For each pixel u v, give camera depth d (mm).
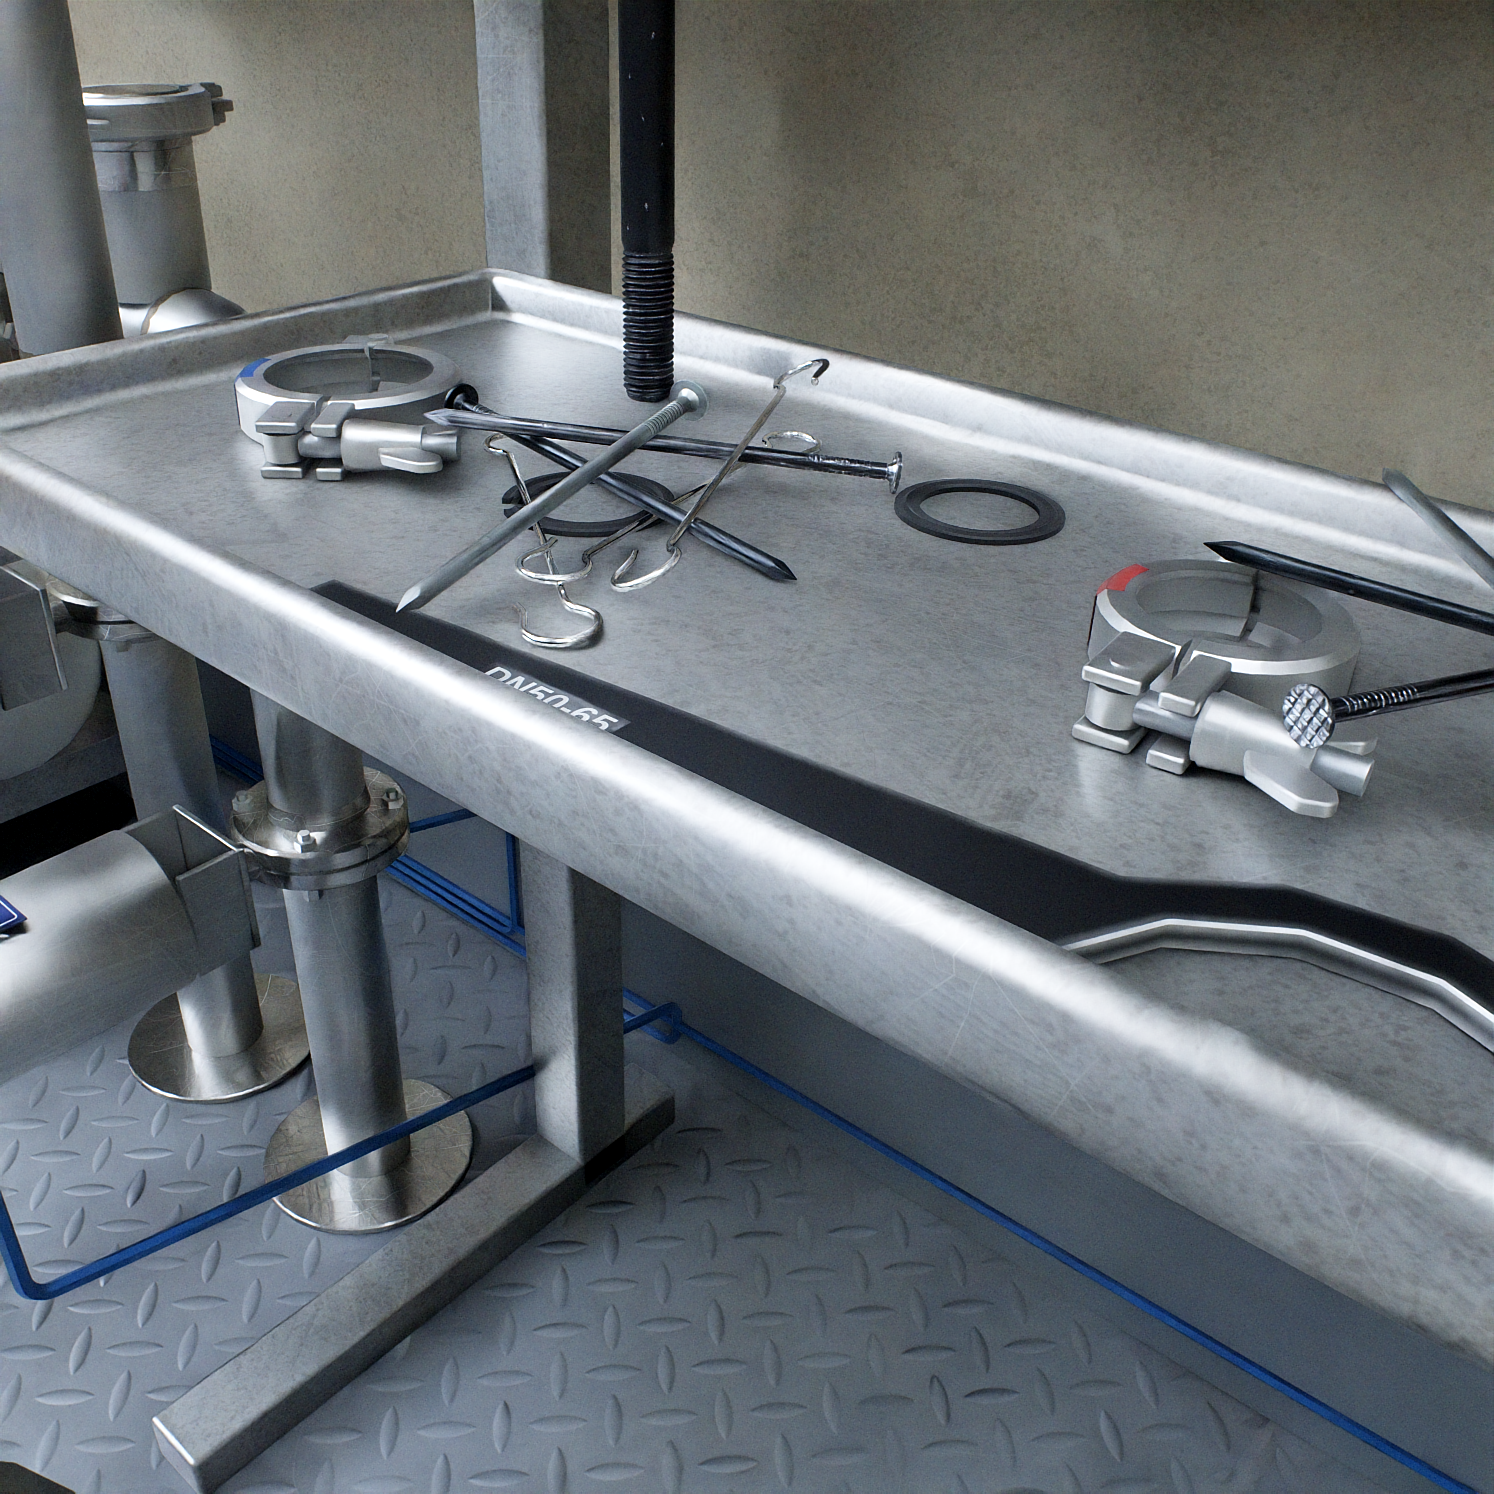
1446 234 488
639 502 390
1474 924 248
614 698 297
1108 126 551
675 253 717
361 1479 702
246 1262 814
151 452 437
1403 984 228
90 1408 728
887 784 282
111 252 639
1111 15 534
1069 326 594
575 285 603
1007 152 582
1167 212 549
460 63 763
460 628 323
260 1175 871
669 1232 845
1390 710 277
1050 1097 211
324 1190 855
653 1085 910
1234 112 519
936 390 470
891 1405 749
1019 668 328
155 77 953
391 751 296
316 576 360
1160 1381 766
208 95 631
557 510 404
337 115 845
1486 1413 654
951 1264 831
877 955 224
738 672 322
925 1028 223
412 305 563
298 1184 717
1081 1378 767
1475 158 473
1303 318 531
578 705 293
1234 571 338
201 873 675
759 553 367
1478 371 498
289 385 481
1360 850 267
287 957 1054
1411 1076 214
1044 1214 798
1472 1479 673
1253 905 241
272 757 717
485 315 591
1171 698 282
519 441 418
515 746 266
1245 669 296
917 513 407
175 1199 852
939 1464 720
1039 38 555
